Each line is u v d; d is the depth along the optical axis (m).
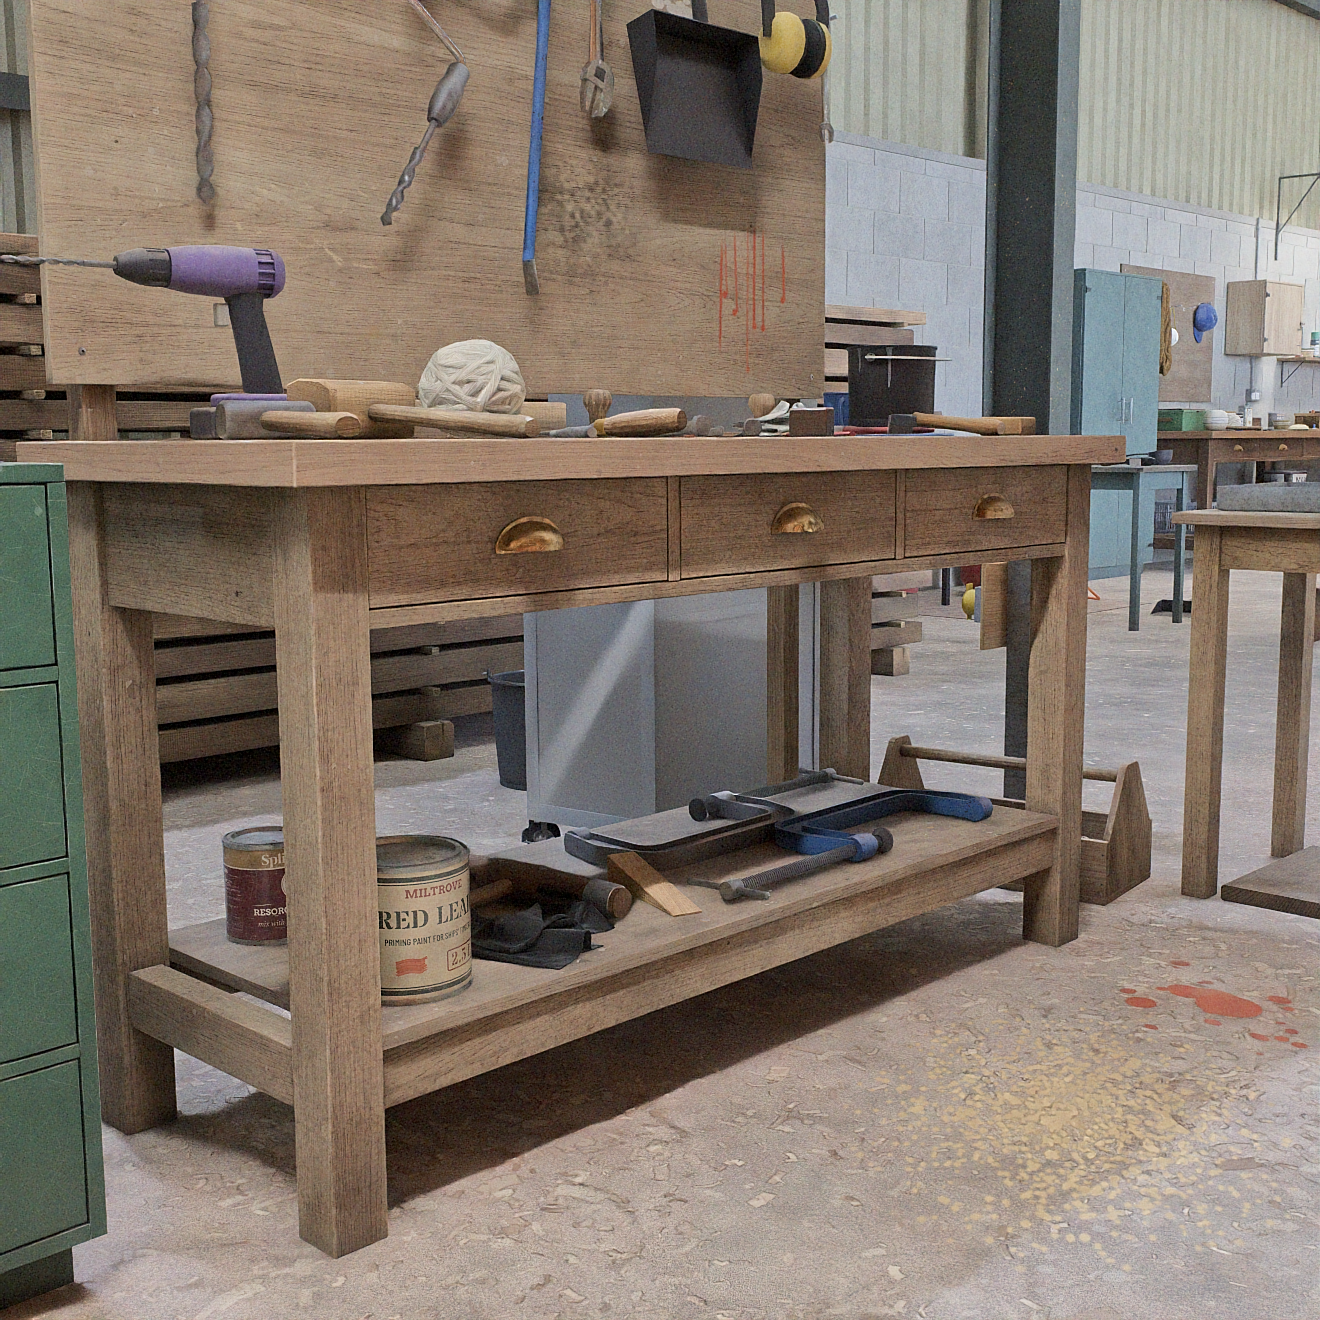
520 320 2.507
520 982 1.909
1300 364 12.097
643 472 1.889
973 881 2.570
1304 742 3.298
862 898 2.361
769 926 2.213
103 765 1.973
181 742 3.898
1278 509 2.934
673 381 2.760
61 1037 1.582
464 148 2.401
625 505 1.934
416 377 2.376
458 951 1.865
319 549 1.627
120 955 2.001
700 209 2.770
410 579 1.716
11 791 1.524
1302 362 12.085
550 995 1.928
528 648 3.306
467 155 2.406
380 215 2.306
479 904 2.156
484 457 1.717
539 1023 1.919
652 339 2.716
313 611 1.629
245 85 2.136
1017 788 3.436
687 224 2.751
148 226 2.057
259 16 2.142
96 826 2.002
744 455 2.012
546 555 1.851
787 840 2.510
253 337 2.009
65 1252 1.670
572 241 2.569
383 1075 1.759
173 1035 1.944
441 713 4.458
